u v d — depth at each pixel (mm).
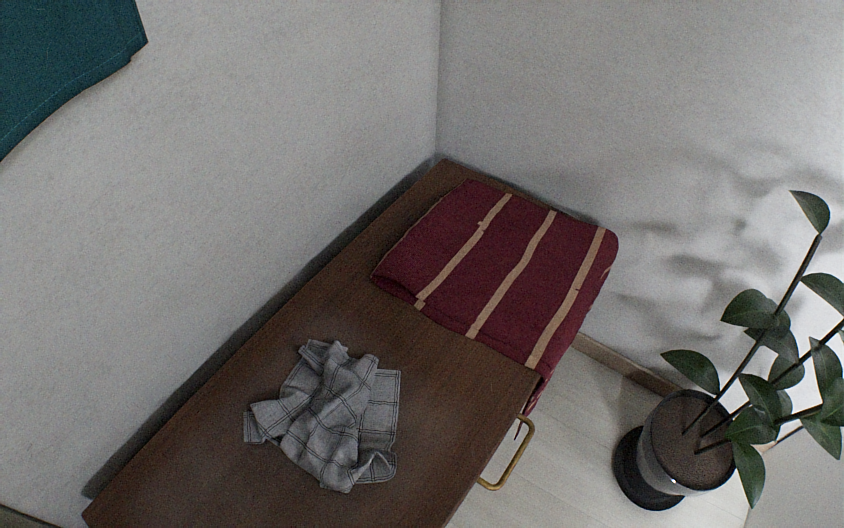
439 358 713
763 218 706
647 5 613
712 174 728
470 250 846
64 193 402
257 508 549
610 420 1140
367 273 821
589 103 802
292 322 750
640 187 848
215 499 551
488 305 776
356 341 730
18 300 392
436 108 1041
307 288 797
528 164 989
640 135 777
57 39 289
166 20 414
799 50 495
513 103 907
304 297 784
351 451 586
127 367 586
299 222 810
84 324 491
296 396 642
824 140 546
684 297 941
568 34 734
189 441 604
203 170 570
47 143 360
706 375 754
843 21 419
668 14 601
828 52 463
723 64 594
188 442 603
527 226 896
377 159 934
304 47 615
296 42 597
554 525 964
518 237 862
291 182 740
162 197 529
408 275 783
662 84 687
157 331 616
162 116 474
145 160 482
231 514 540
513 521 975
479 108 968
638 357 1160
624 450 1078
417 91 936
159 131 481
